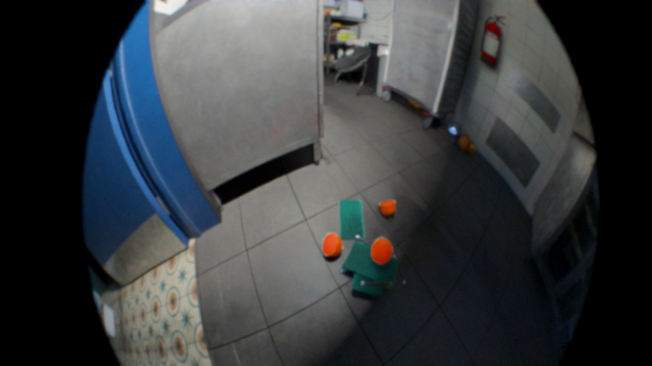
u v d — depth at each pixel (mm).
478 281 541
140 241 317
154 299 348
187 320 375
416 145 1124
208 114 416
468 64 944
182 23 138
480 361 323
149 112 202
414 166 972
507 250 618
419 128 1306
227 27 268
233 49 335
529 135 634
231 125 504
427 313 492
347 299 533
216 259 565
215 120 449
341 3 1525
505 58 551
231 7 225
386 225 716
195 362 283
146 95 161
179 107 316
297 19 380
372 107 1476
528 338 256
